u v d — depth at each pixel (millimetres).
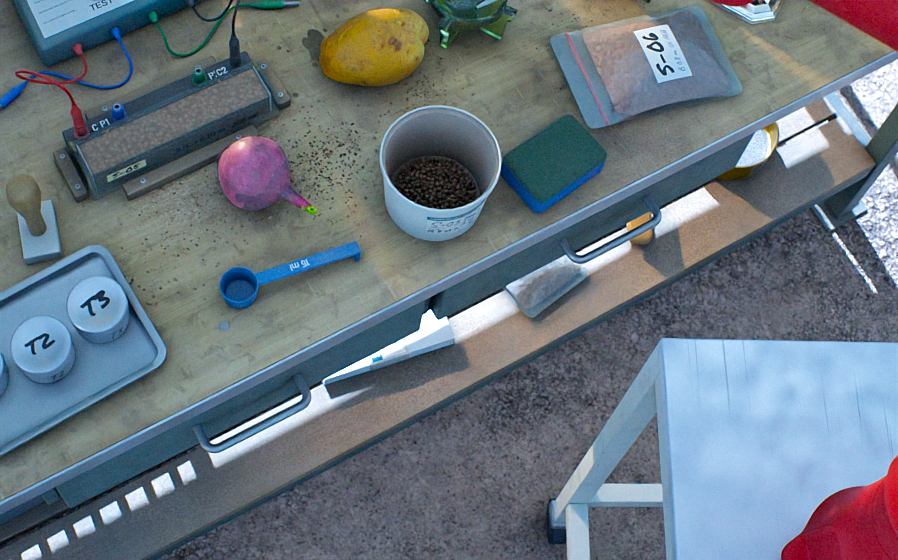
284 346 1241
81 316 1191
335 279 1277
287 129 1344
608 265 1983
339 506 1987
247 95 1313
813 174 2099
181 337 1233
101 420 1188
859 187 2202
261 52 1381
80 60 1353
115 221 1277
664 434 1307
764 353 1343
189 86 1325
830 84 1451
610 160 1372
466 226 1299
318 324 1255
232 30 1284
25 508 1706
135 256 1263
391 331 1425
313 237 1294
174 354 1224
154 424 1193
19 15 1351
